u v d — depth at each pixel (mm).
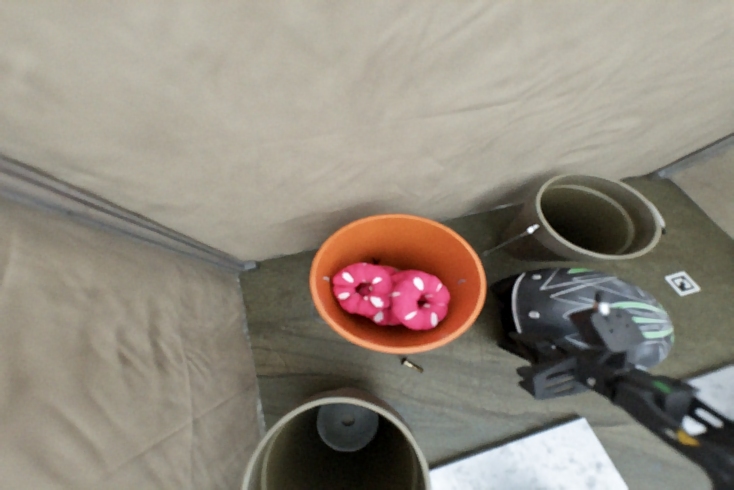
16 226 221
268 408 497
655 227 447
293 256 631
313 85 211
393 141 314
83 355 238
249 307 577
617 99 341
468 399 509
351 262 502
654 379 215
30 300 212
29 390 191
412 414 497
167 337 344
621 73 297
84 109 187
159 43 158
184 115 207
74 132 199
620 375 226
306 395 507
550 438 473
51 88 168
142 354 296
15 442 174
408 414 497
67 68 160
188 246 402
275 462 349
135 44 155
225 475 359
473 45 214
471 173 462
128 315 297
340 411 487
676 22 245
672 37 262
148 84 178
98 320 262
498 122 329
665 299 603
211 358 407
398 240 458
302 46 180
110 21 142
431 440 480
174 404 307
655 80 321
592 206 543
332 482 394
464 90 259
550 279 399
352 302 374
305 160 304
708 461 169
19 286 208
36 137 194
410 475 336
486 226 677
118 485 224
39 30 140
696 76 336
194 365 365
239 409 436
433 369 531
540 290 389
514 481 446
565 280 384
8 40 141
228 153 260
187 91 190
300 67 194
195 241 439
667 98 370
